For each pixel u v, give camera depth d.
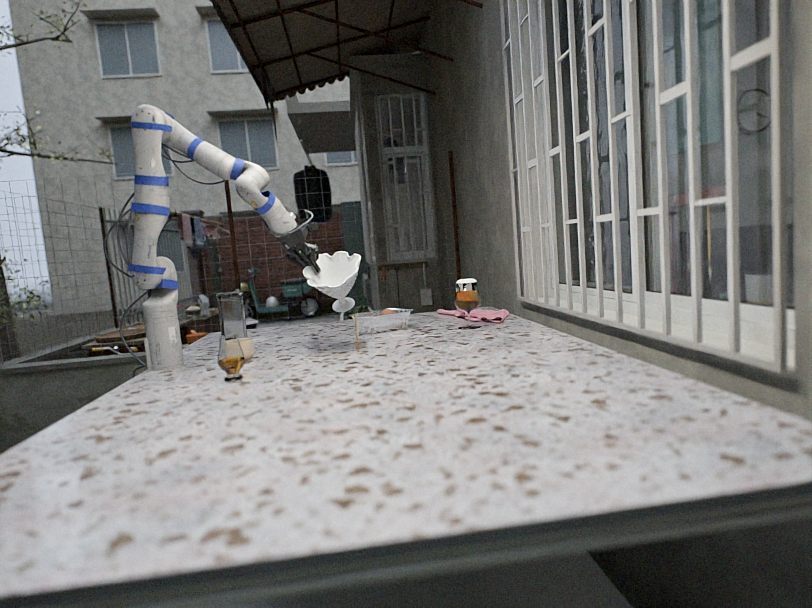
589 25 1.519
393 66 4.353
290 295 9.650
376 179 4.450
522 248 2.268
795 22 0.876
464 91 3.171
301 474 0.738
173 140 1.541
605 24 1.416
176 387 1.334
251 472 0.759
